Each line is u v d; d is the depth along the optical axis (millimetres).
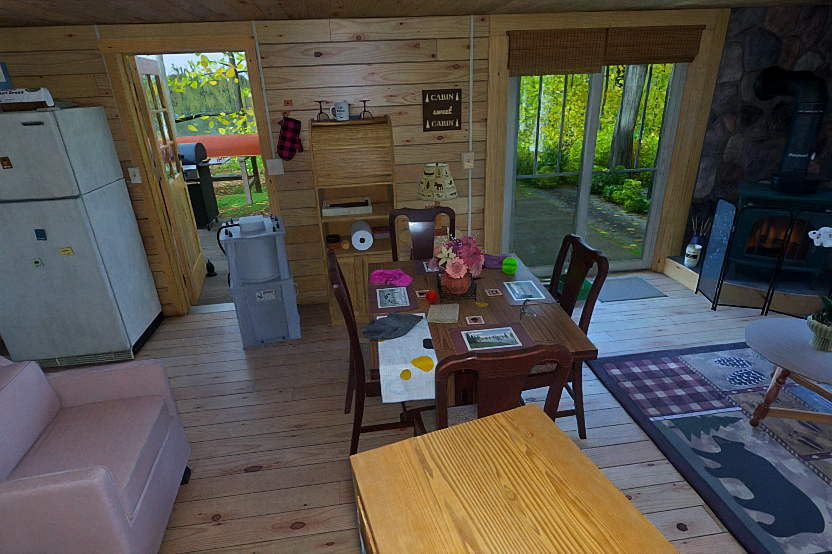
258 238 3120
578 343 1873
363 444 2447
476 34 3377
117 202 3248
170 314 3913
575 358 1835
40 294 2984
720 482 2123
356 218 3312
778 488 2081
